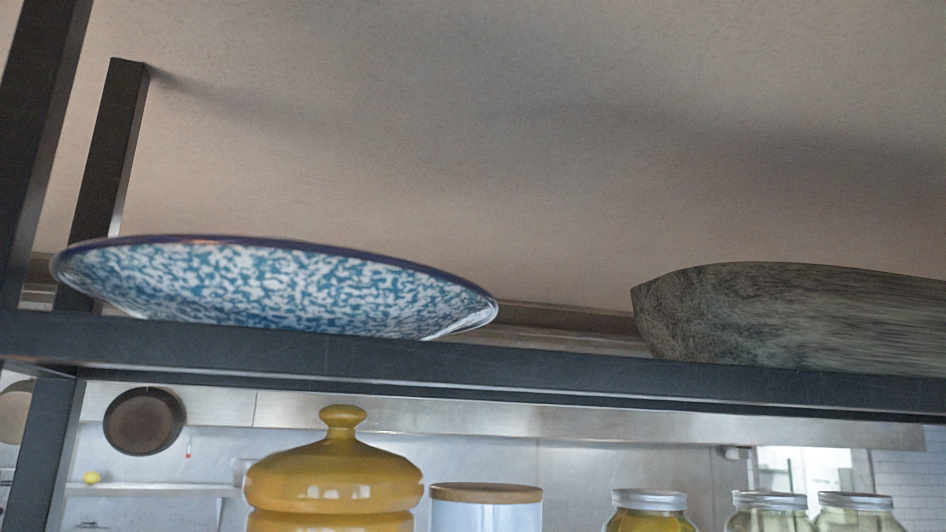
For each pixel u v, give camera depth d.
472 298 0.603
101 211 0.719
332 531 0.547
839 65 0.738
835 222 1.246
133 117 0.760
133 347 0.498
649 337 0.824
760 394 0.665
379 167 1.062
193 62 0.777
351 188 1.157
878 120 0.858
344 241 1.476
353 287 0.519
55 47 0.539
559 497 3.607
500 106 0.855
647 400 0.867
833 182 1.060
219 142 0.990
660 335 0.800
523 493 0.630
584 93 0.816
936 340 0.757
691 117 0.866
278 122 0.920
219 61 0.773
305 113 0.891
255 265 0.484
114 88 0.760
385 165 1.054
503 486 0.683
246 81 0.815
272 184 1.151
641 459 3.823
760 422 2.670
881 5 0.637
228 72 0.796
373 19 0.685
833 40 0.694
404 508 0.591
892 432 2.870
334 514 0.559
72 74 0.567
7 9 0.689
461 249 1.508
